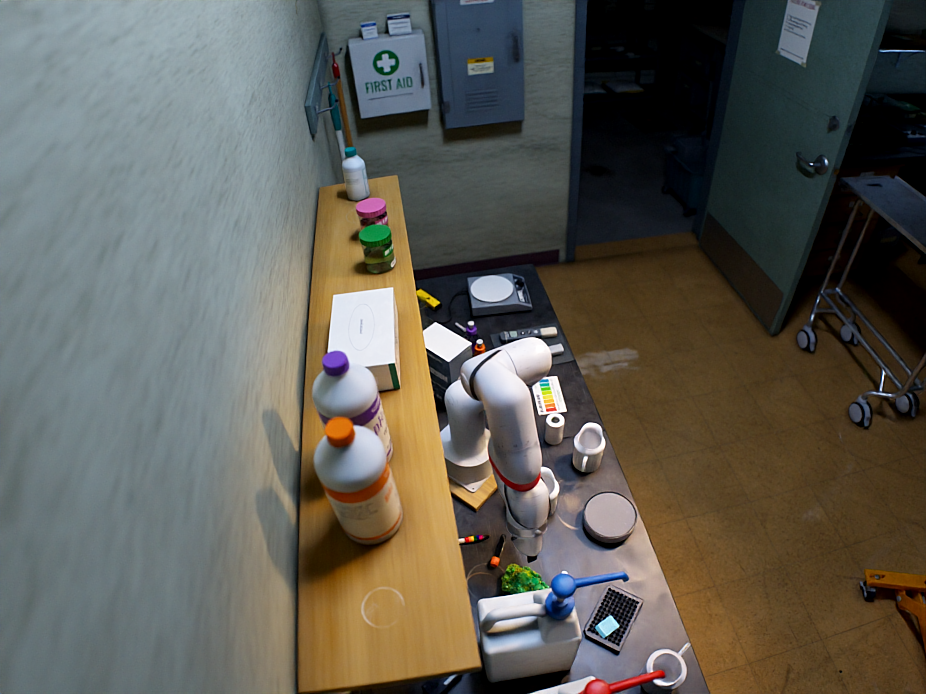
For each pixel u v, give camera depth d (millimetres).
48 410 300
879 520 2033
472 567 1179
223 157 724
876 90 2903
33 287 301
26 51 306
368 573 746
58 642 265
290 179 1195
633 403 2620
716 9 4986
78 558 301
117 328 398
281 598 671
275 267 953
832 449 2312
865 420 2334
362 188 1489
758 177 2719
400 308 1157
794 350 2780
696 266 3363
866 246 2933
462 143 2850
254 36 983
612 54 4982
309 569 754
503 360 978
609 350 2889
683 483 2278
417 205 3061
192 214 588
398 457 887
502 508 1281
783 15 2227
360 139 2748
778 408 2514
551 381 1555
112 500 352
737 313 3023
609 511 1214
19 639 238
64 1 351
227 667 471
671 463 2357
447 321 1764
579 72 2654
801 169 2370
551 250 3405
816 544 2001
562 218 3260
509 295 1767
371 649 668
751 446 2375
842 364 2677
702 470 2314
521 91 2588
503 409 895
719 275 3284
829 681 1631
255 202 871
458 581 729
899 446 2277
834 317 2940
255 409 720
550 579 1144
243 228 785
